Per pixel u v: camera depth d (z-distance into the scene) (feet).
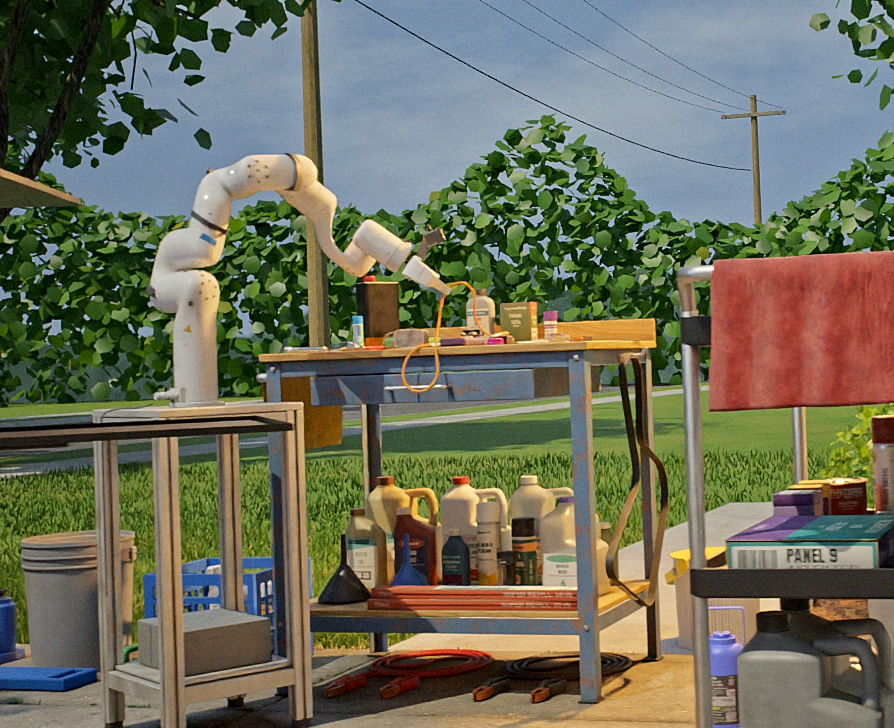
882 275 6.526
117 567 11.678
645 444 12.976
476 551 13.596
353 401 12.484
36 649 13.936
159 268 11.770
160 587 10.865
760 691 6.995
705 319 6.967
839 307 6.574
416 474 36.843
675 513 25.594
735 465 36.057
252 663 11.443
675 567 14.056
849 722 6.905
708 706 6.979
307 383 13.556
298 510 11.548
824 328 6.577
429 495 13.867
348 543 13.513
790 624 7.543
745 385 6.697
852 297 6.566
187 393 11.501
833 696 7.069
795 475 9.309
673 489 30.011
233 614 11.793
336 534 23.741
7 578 20.169
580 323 13.852
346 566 13.047
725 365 6.698
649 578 13.663
